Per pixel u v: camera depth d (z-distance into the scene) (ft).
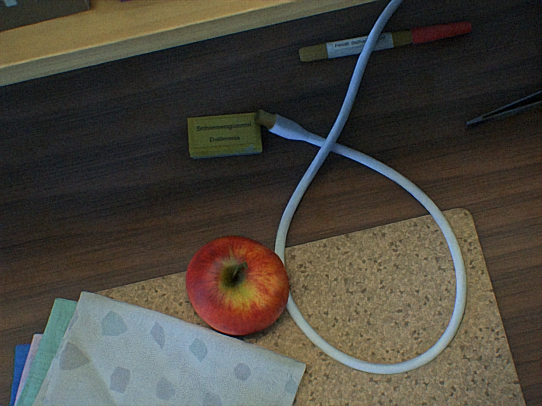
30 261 3.652
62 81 3.790
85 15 2.358
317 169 3.664
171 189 3.693
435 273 3.594
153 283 3.615
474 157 3.686
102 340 3.516
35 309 3.616
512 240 3.620
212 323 3.448
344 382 3.524
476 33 3.784
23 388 3.497
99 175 3.711
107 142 3.736
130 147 3.730
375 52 3.780
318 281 3.600
